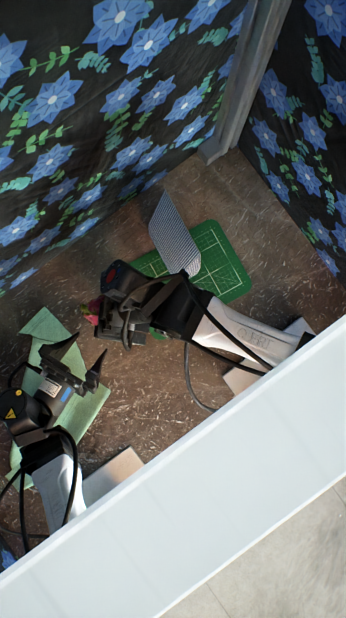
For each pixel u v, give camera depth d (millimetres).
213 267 1106
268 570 1825
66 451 827
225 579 1825
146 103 757
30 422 801
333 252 1040
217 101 936
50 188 797
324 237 1032
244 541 152
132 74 660
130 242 1111
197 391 1100
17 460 1089
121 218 1113
